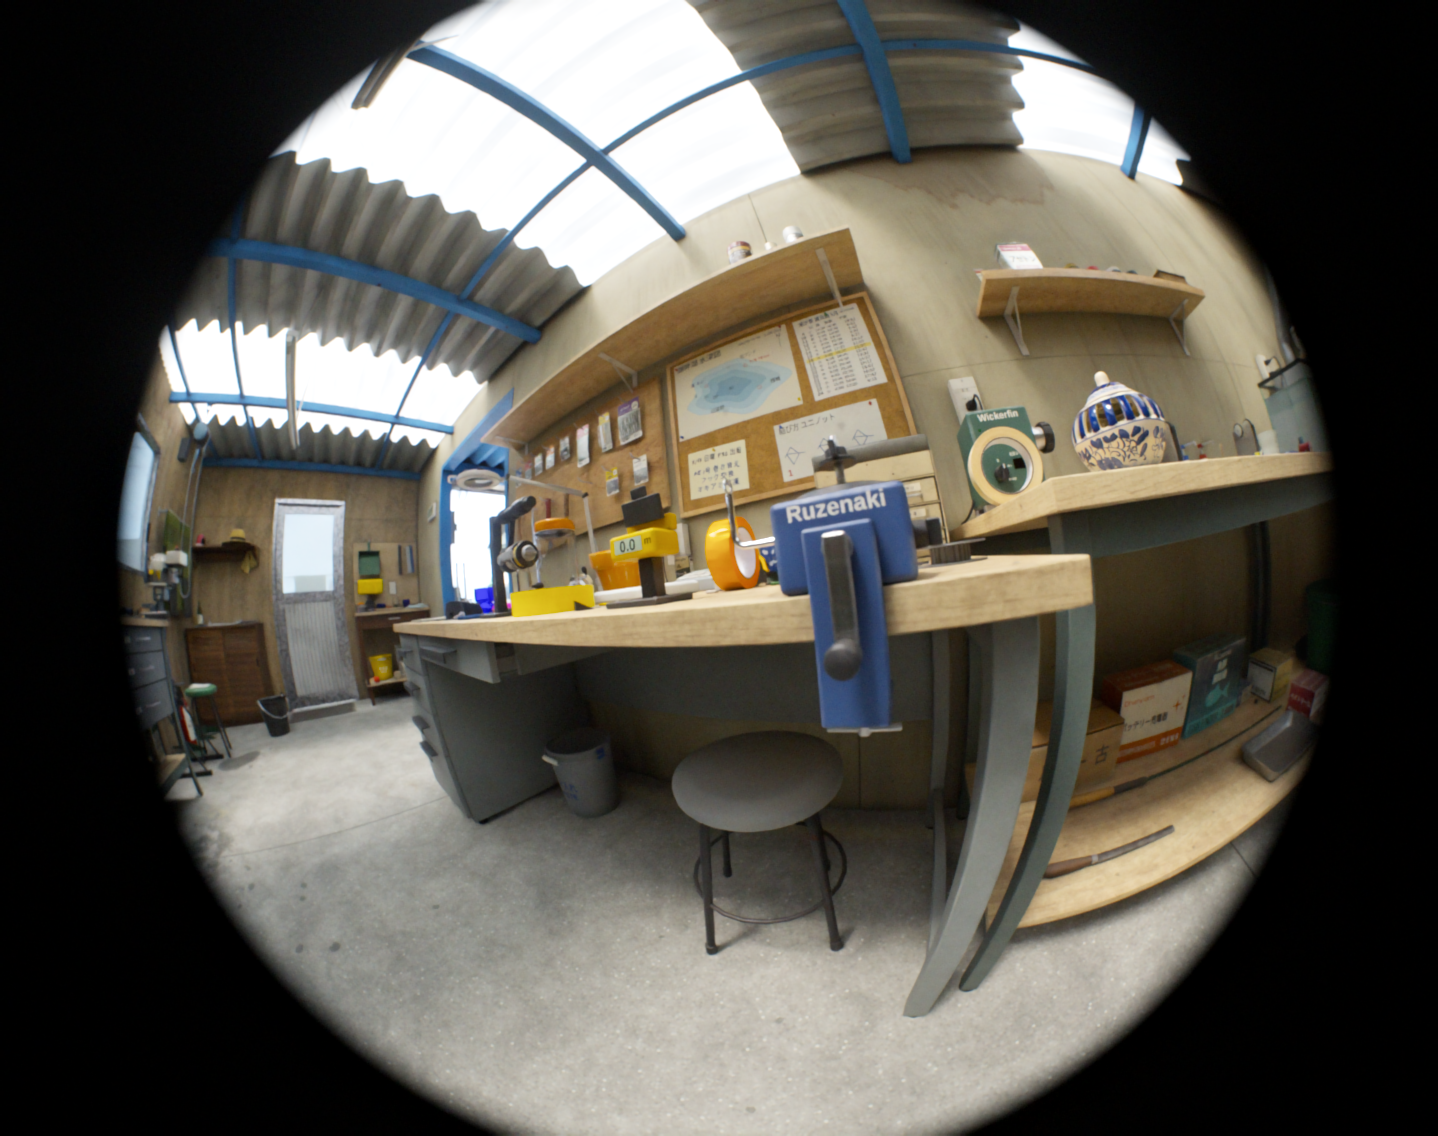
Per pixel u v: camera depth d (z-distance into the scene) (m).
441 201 0.521
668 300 0.835
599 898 0.558
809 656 0.868
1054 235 0.432
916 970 0.263
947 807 0.717
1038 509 0.228
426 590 2.614
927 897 0.439
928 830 0.659
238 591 0.816
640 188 0.794
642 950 0.406
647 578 0.401
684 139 0.643
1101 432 0.191
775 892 0.576
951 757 0.727
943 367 0.719
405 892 0.354
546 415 1.349
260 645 0.935
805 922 0.466
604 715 1.315
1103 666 0.526
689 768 0.534
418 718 0.855
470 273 1.012
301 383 0.846
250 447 0.796
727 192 0.907
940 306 0.696
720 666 0.990
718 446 1.020
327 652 1.719
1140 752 0.322
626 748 1.265
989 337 0.642
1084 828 0.276
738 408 0.986
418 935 0.243
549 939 0.391
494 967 0.259
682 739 1.129
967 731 0.668
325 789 0.586
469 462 3.065
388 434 1.861
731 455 1.000
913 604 0.183
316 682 1.532
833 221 0.805
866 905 0.475
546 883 0.581
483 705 0.927
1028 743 0.178
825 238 0.623
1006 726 0.189
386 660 2.107
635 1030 0.196
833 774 0.463
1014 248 0.463
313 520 1.688
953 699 0.736
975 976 0.172
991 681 0.200
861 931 0.405
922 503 0.571
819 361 0.864
